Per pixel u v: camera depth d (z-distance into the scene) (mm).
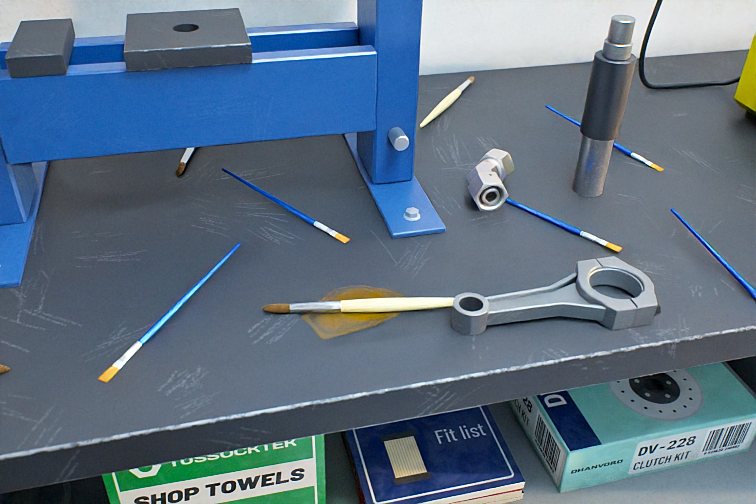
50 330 650
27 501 819
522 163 927
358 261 745
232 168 901
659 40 1248
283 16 1067
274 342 642
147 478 778
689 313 686
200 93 738
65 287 701
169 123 748
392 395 602
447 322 669
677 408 1007
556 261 752
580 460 957
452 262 747
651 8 1210
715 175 910
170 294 695
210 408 578
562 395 1023
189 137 762
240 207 827
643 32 1231
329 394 592
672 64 1227
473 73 1177
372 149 841
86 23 1006
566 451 948
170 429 562
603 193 868
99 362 618
